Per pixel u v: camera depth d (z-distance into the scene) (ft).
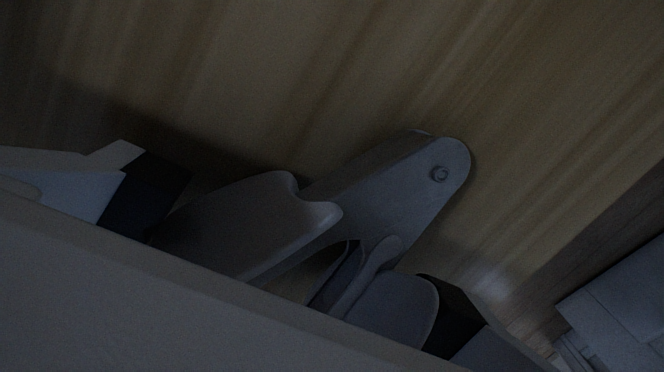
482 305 0.296
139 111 0.263
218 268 0.207
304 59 0.258
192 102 0.264
